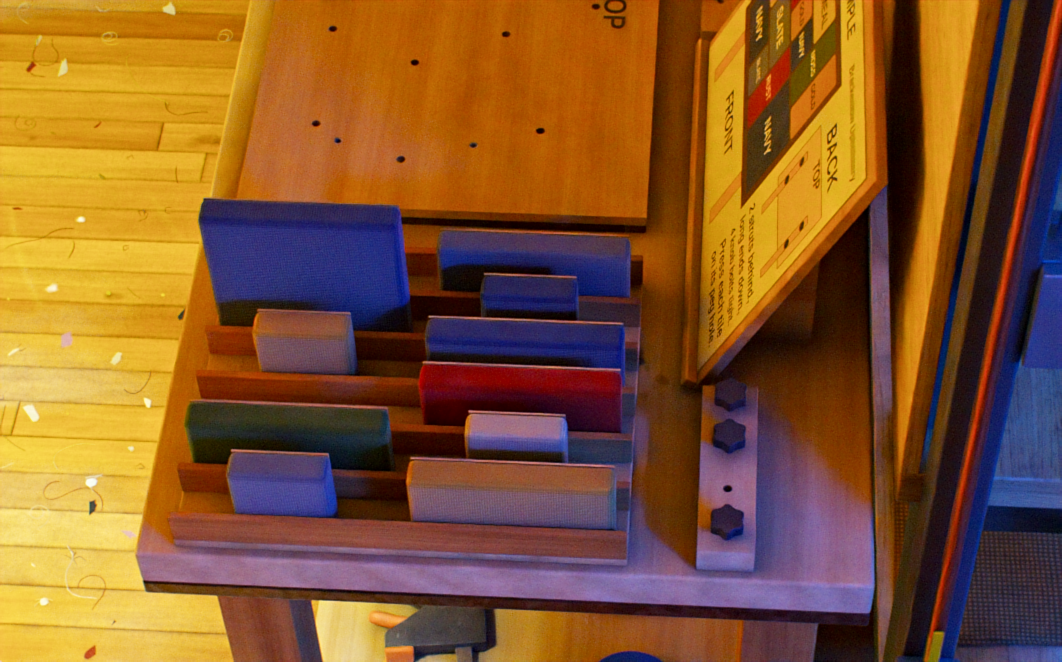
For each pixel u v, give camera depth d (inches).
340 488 81.40
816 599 80.46
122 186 135.44
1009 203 66.25
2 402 126.04
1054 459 81.26
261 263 82.19
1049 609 106.23
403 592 82.05
